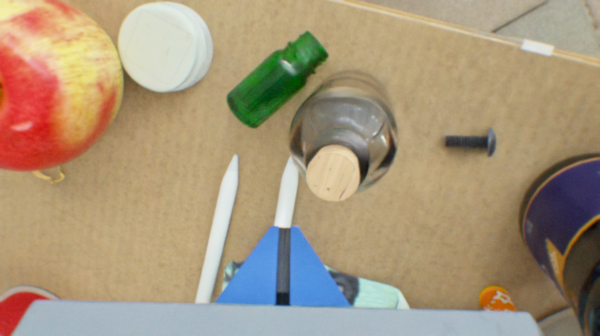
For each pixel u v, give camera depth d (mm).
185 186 256
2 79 172
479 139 211
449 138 216
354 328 92
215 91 235
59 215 278
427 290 248
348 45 216
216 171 249
